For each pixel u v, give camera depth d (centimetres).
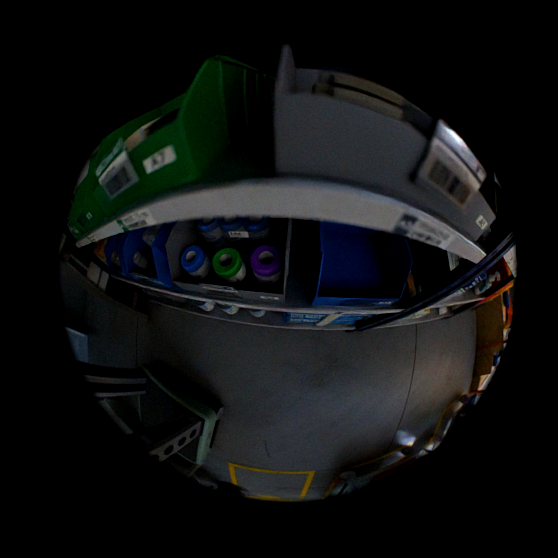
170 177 8.1
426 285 35.3
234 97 7.3
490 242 6.8
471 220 6.3
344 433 50.6
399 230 10.2
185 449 21.9
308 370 72.0
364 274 38.5
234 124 10.6
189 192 8.8
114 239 35.1
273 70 12.2
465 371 45.8
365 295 36.3
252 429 53.9
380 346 75.3
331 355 75.1
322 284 37.4
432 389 52.4
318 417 58.6
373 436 44.8
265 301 36.2
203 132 6.8
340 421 55.9
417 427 36.3
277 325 68.5
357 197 8.5
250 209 10.3
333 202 9.2
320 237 28.0
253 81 7.9
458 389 38.7
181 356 71.0
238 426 54.1
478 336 55.9
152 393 36.8
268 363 73.5
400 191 8.2
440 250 32.9
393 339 76.3
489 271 29.8
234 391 65.4
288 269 35.6
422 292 30.7
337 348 76.5
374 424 50.6
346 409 59.7
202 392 62.6
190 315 82.2
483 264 9.2
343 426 53.7
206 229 35.4
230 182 8.5
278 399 64.6
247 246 41.5
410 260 26.8
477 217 5.4
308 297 36.6
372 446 39.1
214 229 36.7
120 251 30.4
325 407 61.6
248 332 80.1
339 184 8.4
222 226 35.0
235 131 11.6
